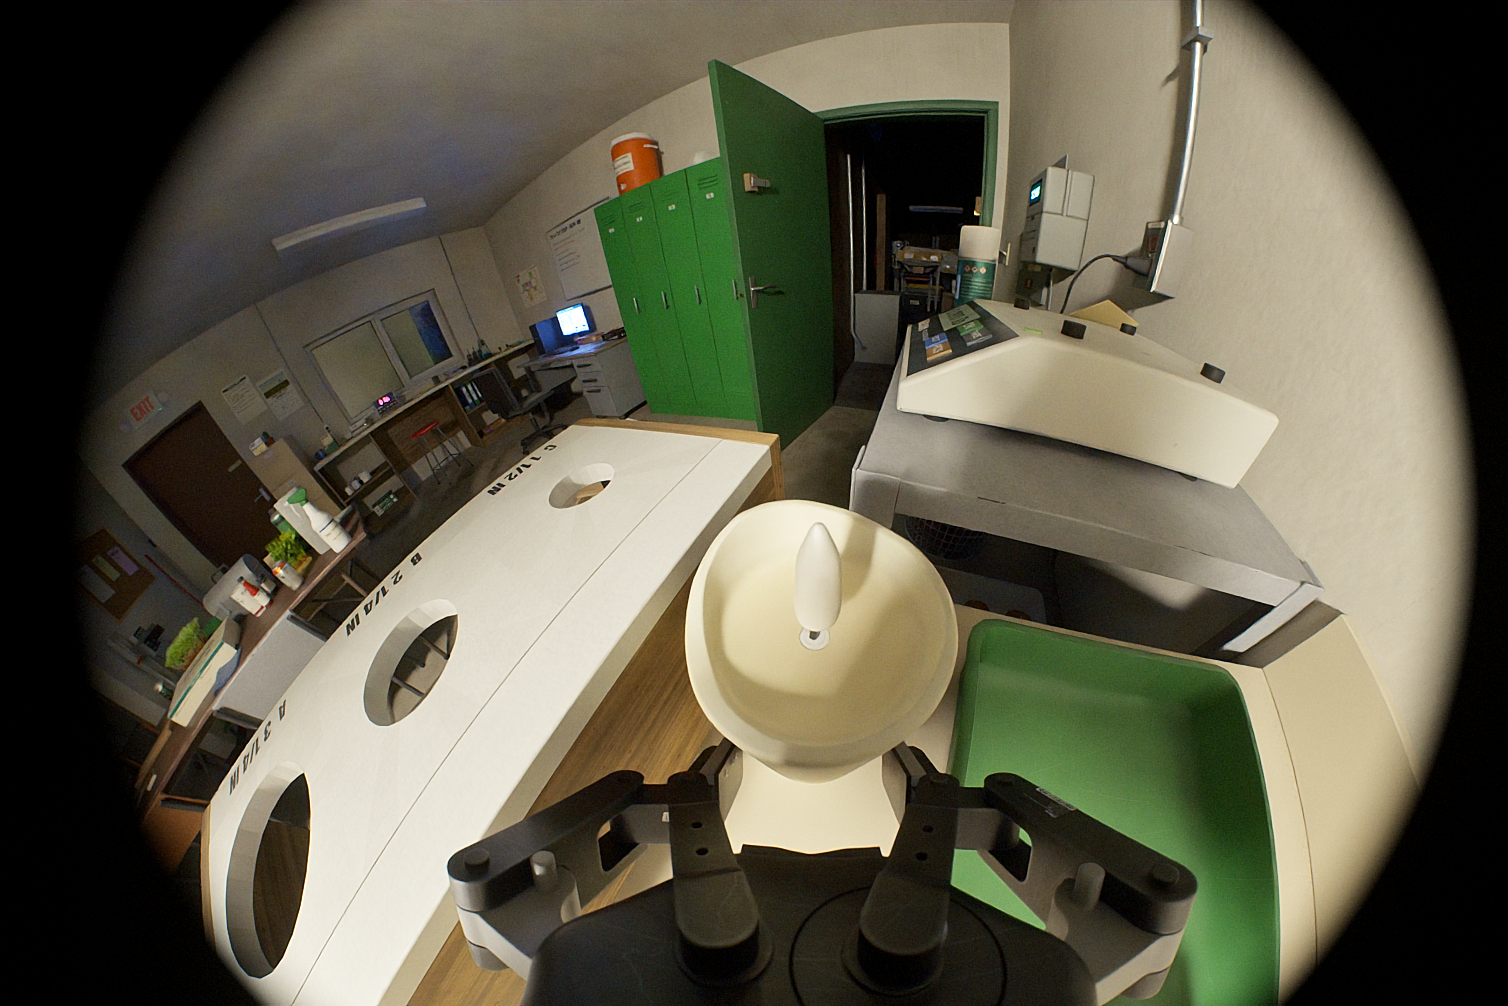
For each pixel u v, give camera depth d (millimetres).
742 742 63
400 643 91
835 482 1807
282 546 518
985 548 681
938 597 78
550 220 2182
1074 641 140
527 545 120
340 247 1034
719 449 159
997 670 174
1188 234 177
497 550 120
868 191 4219
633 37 639
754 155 984
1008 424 231
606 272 2435
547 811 52
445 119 649
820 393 2299
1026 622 203
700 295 1899
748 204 1095
